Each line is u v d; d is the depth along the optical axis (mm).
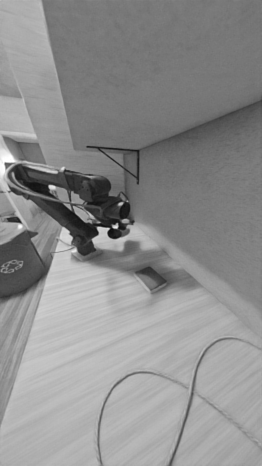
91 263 442
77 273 397
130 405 171
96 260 458
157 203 488
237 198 228
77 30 91
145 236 641
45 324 262
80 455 140
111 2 76
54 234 2286
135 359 213
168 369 203
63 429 154
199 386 187
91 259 463
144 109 200
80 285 354
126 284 359
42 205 394
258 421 160
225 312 288
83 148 505
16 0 364
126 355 218
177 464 136
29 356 215
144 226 660
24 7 373
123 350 224
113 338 240
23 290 1182
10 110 1983
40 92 468
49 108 496
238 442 148
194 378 194
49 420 160
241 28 89
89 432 153
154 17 83
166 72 128
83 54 109
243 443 147
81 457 139
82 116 226
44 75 450
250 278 237
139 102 181
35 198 387
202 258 337
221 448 144
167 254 497
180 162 334
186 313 285
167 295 327
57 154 580
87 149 525
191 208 334
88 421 159
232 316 280
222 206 256
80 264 437
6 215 2368
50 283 360
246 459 139
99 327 257
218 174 250
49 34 94
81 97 170
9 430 153
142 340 238
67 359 212
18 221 2312
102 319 272
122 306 299
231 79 136
